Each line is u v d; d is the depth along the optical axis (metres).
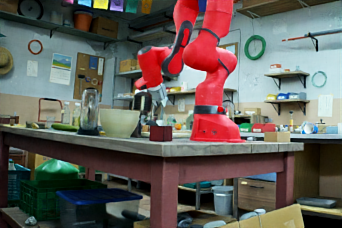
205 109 1.332
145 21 4.987
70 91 4.765
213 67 1.384
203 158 1.116
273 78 3.555
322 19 3.432
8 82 4.072
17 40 4.197
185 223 1.320
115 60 5.092
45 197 1.906
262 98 3.764
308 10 3.543
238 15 4.152
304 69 3.486
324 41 3.386
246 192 2.927
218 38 1.369
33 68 4.351
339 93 3.213
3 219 2.001
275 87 3.677
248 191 2.916
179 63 1.511
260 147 1.287
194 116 1.369
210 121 1.313
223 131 1.296
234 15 4.099
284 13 3.734
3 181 2.039
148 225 1.280
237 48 4.073
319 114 3.312
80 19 4.697
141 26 5.178
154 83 1.578
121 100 5.437
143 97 1.427
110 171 1.169
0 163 2.039
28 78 4.291
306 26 3.539
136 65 4.837
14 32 4.168
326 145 3.221
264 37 3.860
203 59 1.334
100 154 1.226
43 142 1.598
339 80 3.231
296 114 3.473
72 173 2.633
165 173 0.967
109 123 1.260
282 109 3.585
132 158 1.094
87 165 1.280
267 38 3.832
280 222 1.319
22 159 3.709
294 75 3.459
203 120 1.320
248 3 3.688
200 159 1.105
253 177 2.904
